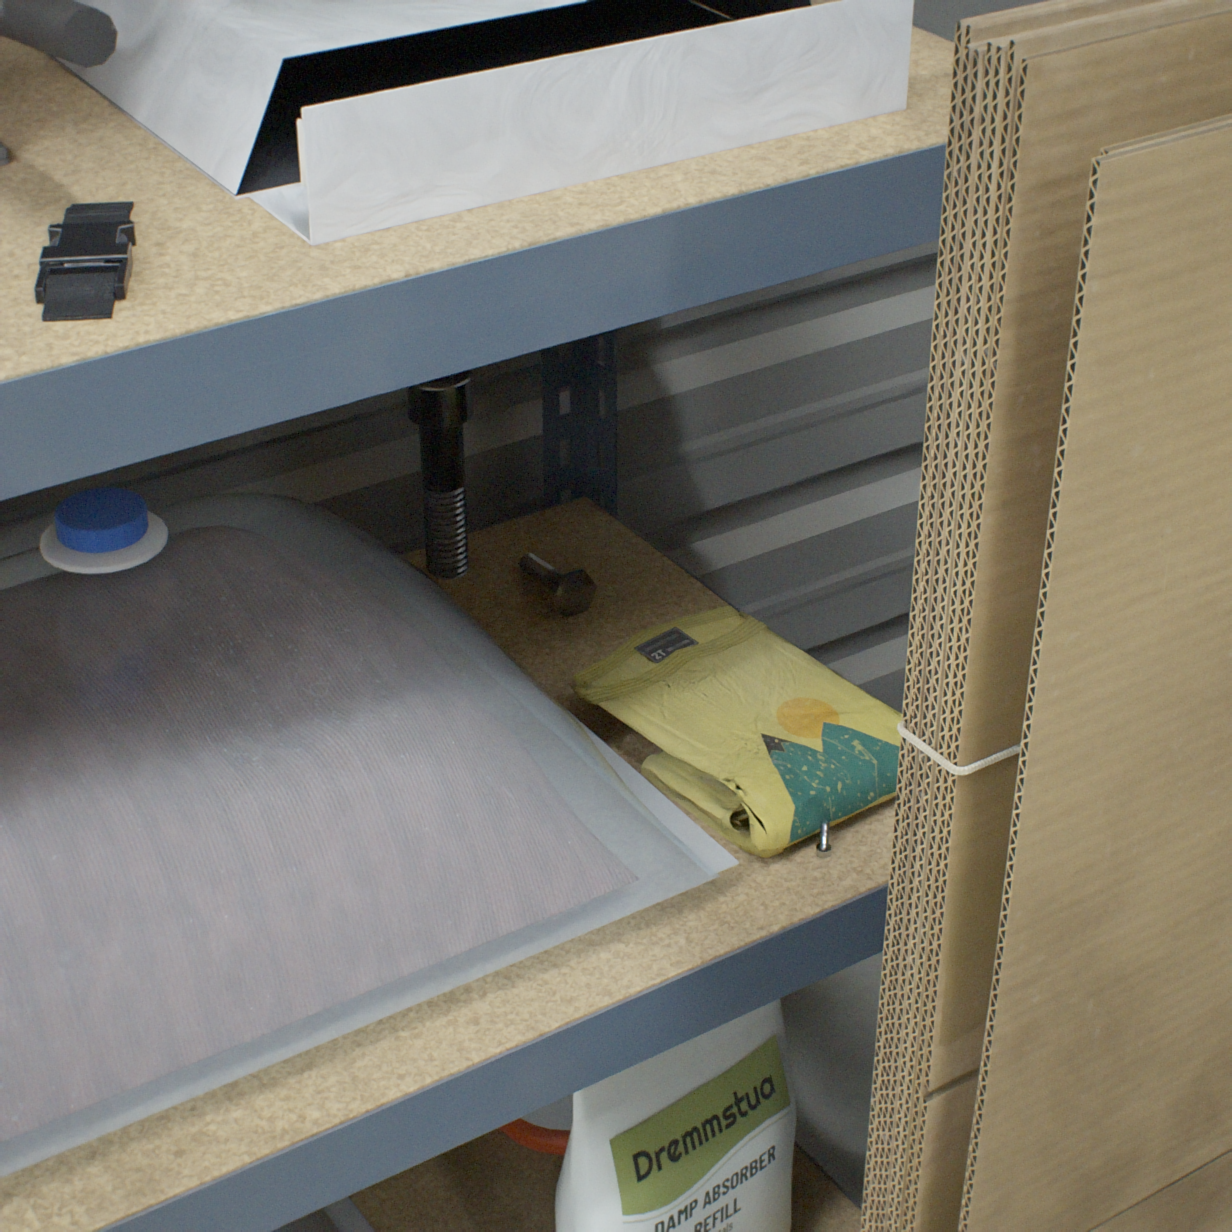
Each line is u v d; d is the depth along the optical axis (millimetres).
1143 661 817
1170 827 876
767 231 953
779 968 1175
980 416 771
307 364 855
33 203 925
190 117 964
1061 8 739
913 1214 959
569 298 910
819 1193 1523
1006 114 717
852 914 1189
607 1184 1308
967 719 830
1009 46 707
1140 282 723
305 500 1458
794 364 1643
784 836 1195
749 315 1624
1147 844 872
